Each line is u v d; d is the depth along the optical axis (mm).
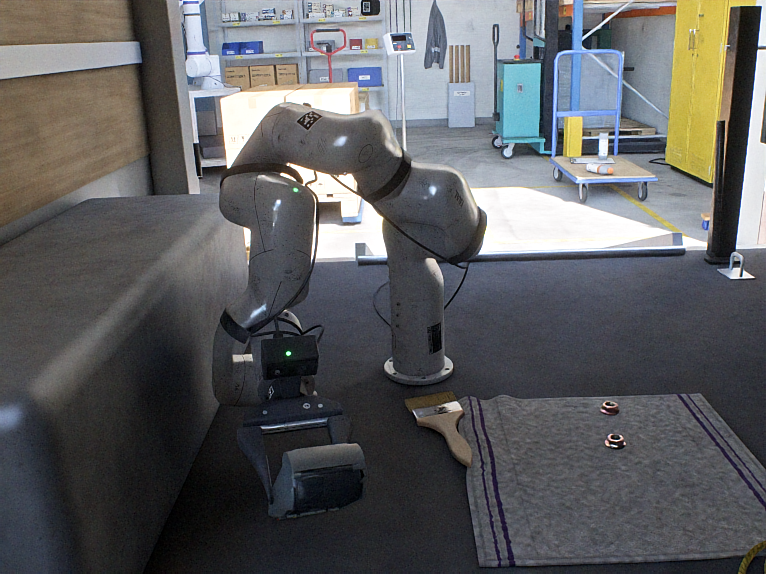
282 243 942
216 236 1199
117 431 754
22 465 610
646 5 6306
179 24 1795
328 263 1984
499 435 1099
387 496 970
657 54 7384
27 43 1204
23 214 1181
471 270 1878
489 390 1246
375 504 954
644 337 1431
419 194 1086
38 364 664
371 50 8594
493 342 1438
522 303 1637
